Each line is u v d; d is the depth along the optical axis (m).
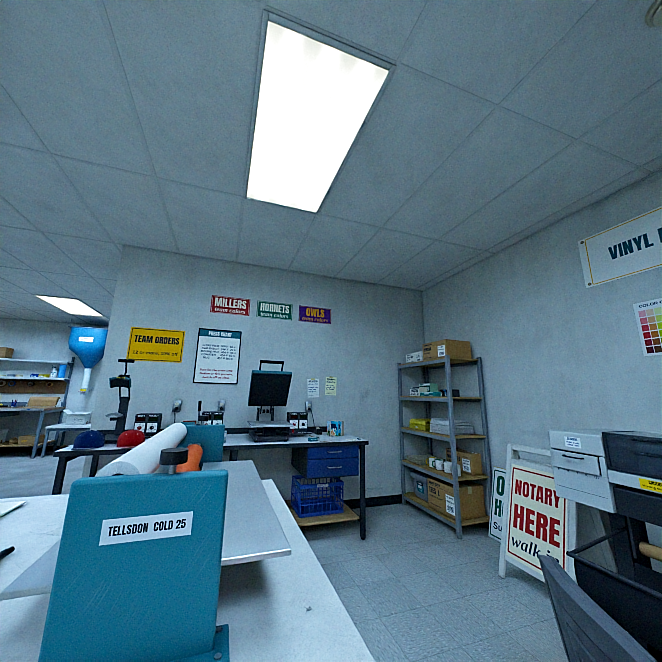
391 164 1.940
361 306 3.874
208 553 0.421
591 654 0.651
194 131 1.723
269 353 3.359
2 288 4.482
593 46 1.271
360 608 1.769
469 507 2.829
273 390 2.904
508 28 1.215
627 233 2.066
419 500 3.284
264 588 0.544
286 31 1.230
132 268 3.067
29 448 6.055
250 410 3.173
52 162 1.978
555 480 1.603
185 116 1.630
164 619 0.391
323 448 2.633
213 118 1.639
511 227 2.627
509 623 1.673
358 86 1.443
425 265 3.419
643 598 1.046
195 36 1.263
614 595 1.120
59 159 1.951
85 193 2.283
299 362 3.453
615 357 2.072
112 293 4.614
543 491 2.023
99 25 1.231
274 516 0.608
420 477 3.306
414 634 1.583
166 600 0.395
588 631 0.634
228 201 2.346
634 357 1.976
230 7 1.166
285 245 3.022
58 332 6.598
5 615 0.467
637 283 1.994
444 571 2.161
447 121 1.630
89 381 6.609
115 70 1.403
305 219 2.567
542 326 2.573
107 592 0.377
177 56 1.340
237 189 2.206
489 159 1.884
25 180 2.154
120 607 0.379
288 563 0.626
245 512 0.625
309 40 1.260
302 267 3.537
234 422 3.098
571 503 1.854
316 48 1.288
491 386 3.010
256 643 0.424
